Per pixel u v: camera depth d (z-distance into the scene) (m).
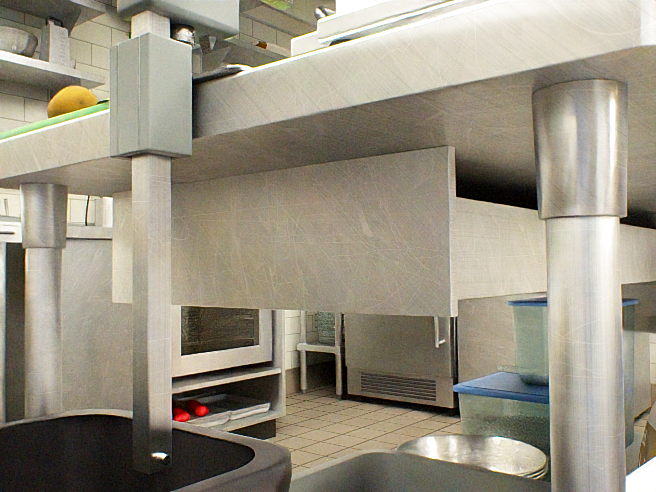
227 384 3.094
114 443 0.596
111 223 2.812
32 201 0.752
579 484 0.362
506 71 0.350
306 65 0.440
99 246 2.191
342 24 0.447
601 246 0.362
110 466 0.596
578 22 0.327
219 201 0.728
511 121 0.462
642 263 1.209
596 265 0.361
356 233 0.608
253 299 0.692
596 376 0.360
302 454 2.627
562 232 0.370
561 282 0.370
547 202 0.375
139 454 0.491
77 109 0.705
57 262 0.769
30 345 0.754
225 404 2.963
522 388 1.517
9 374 2.138
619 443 0.363
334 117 0.443
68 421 0.597
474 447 1.441
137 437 0.493
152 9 0.493
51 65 2.520
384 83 0.400
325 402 3.636
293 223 0.658
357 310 0.606
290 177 0.662
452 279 0.548
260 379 2.957
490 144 0.548
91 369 2.155
